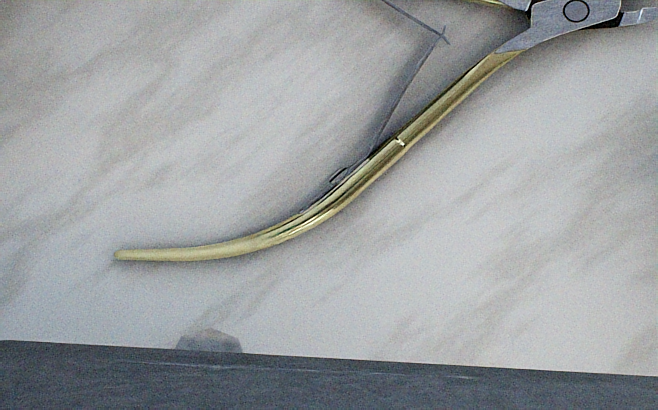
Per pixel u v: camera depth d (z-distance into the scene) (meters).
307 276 0.279
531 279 0.279
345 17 0.277
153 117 0.278
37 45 0.277
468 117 0.278
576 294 0.279
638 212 0.279
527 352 0.280
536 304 0.279
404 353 0.280
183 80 0.277
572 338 0.280
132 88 0.277
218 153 0.278
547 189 0.278
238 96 0.278
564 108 0.278
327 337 0.280
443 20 0.277
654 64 0.278
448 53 0.277
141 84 0.277
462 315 0.279
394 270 0.279
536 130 0.278
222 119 0.278
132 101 0.277
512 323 0.280
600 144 0.278
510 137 0.278
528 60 0.277
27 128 0.278
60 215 0.278
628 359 0.280
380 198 0.278
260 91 0.277
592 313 0.279
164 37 0.277
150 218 0.278
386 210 0.279
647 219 0.279
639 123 0.278
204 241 0.279
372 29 0.277
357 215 0.279
